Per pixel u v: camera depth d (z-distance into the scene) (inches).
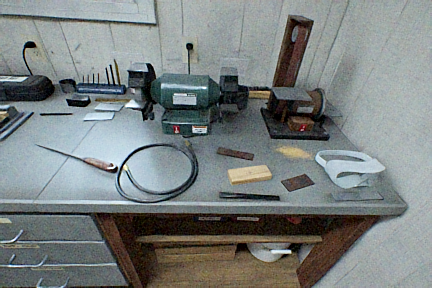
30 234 24.02
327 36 36.88
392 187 25.09
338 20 35.39
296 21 26.46
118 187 21.43
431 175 20.85
